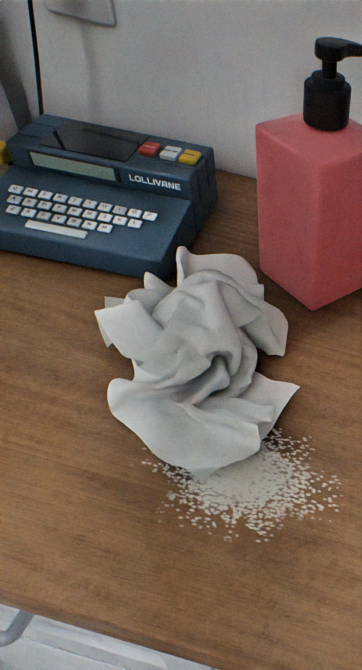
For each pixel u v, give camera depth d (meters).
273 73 0.526
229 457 0.358
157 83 0.559
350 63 0.505
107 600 0.302
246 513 0.347
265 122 0.405
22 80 0.591
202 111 0.570
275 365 0.432
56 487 0.341
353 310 0.486
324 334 0.462
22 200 0.470
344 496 0.364
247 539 0.336
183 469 0.361
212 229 0.537
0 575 0.303
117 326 0.377
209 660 0.302
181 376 0.373
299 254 0.445
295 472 0.371
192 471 0.340
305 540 0.340
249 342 0.400
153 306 0.418
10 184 0.478
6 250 0.478
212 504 0.347
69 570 0.310
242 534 0.337
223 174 0.605
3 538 0.317
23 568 0.307
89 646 0.440
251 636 0.300
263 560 0.329
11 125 0.588
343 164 0.390
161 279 0.467
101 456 0.360
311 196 0.398
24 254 0.477
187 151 0.497
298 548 0.336
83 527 0.327
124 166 0.478
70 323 0.432
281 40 0.504
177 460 0.357
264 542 0.336
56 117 0.515
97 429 0.373
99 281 0.468
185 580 0.315
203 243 0.520
